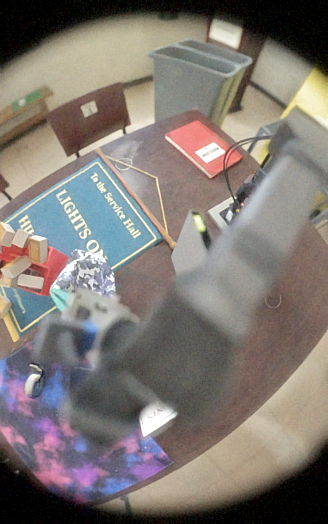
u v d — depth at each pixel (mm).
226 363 80
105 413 96
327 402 1037
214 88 727
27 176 1455
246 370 449
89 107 663
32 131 1624
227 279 94
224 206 554
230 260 96
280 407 1045
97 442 85
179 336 82
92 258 497
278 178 105
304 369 1119
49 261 395
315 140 113
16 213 541
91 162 595
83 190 569
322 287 517
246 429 1005
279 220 100
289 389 1080
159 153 622
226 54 794
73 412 80
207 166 590
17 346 438
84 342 145
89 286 475
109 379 98
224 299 81
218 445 973
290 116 121
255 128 1742
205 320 84
